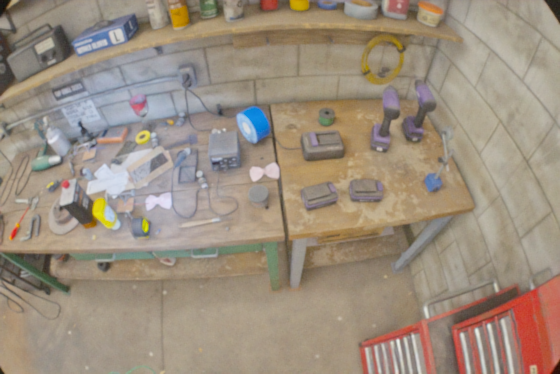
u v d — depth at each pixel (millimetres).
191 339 1537
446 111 1187
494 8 662
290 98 1376
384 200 1042
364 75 1188
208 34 805
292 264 1377
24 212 1030
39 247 928
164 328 1568
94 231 981
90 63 785
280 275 1778
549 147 590
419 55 1182
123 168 1156
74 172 1160
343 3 951
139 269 1570
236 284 1747
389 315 1595
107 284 1715
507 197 836
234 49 1112
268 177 1111
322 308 1648
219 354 1490
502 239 870
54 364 1309
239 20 833
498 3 631
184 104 1319
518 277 758
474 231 1063
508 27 632
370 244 1648
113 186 1098
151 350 1478
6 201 1070
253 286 1739
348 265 1802
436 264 1406
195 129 1260
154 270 1570
